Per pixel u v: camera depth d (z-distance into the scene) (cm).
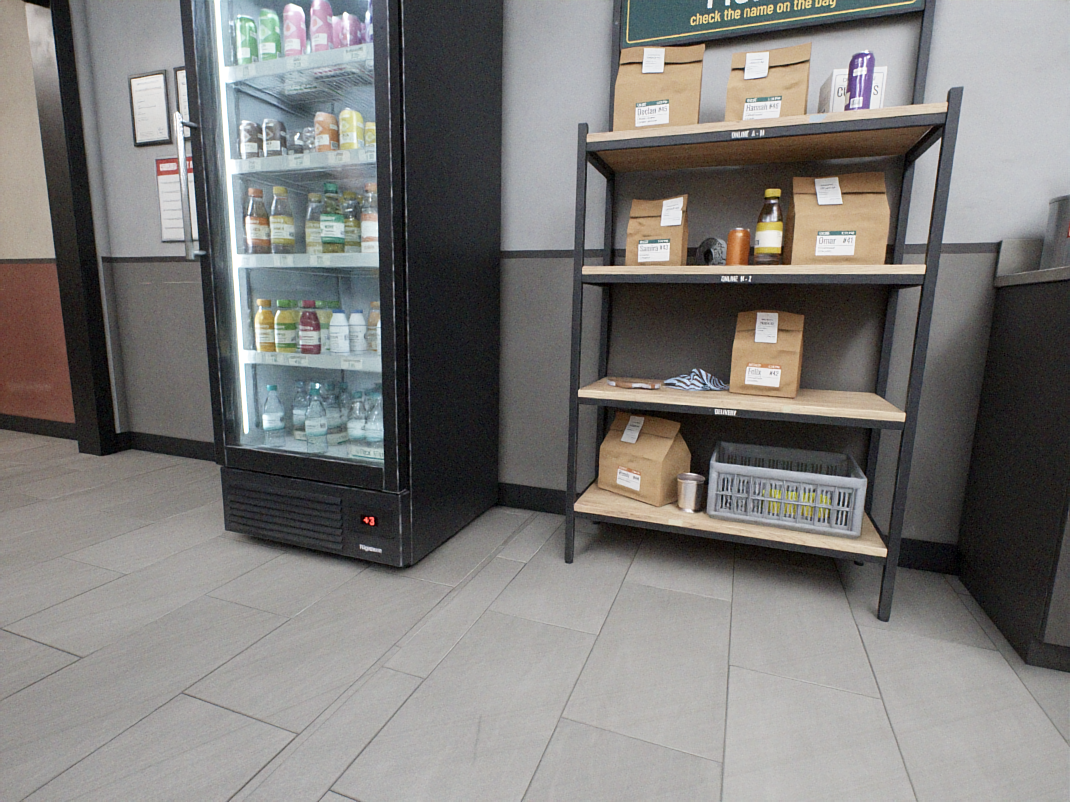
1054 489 124.0
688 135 147.8
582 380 209.2
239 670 123.7
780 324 161.9
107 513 212.4
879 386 171.8
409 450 162.5
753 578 171.5
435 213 164.9
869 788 96.4
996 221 159.2
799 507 155.7
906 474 141.7
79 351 282.5
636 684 121.8
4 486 240.2
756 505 174.6
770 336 162.1
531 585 164.2
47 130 266.3
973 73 156.0
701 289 189.7
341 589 159.8
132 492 236.3
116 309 291.4
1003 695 120.7
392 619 145.1
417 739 105.1
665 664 128.9
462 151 176.9
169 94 257.7
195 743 103.1
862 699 118.7
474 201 187.1
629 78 161.2
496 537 197.9
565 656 131.2
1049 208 154.7
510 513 221.2
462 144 176.6
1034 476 132.7
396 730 107.3
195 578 164.3
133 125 266.6
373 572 170.3
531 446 220.7
